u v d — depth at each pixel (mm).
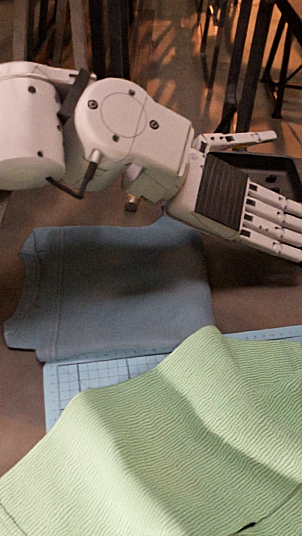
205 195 518
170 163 447
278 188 736
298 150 2603
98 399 427
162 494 370
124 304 516
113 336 484
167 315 523
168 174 450
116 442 392
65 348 464
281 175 780
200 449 440
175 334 506
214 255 626
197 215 513
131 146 421
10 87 371
